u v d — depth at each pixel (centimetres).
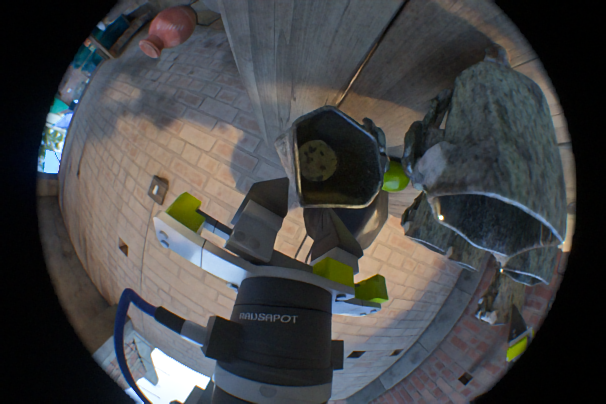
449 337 62.1
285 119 32.9
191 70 65.3
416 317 83.8
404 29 6.1
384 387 64.7
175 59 62.4
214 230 8.5
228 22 10.1
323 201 13.3
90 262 47.1
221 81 68.1
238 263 6.9
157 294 62.0
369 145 13.1
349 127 12.7
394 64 9.9
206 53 66.0
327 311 6.6
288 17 8.9
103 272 51.7
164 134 64.1
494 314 7.5
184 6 26.4
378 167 13.0
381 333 79.8
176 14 26.2
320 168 19.0
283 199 10.6
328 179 19.4
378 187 13.3
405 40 7.0
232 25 10.6
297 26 9.8
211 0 41.1
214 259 6.6
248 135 70.2
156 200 61.8
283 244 72.1
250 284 6.8
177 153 65.8
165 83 62.9
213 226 8.3
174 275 64.7
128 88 56.3
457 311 70.3
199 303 66.1
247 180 70.4
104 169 55.3
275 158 71.8
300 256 73.1
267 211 9.2
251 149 70.4
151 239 62.8
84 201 48.9
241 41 13.4
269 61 16.4
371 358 79.6
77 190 45.1
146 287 60.6
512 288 6.9
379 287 10.6
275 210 9.3
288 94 22.9
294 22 9.4
